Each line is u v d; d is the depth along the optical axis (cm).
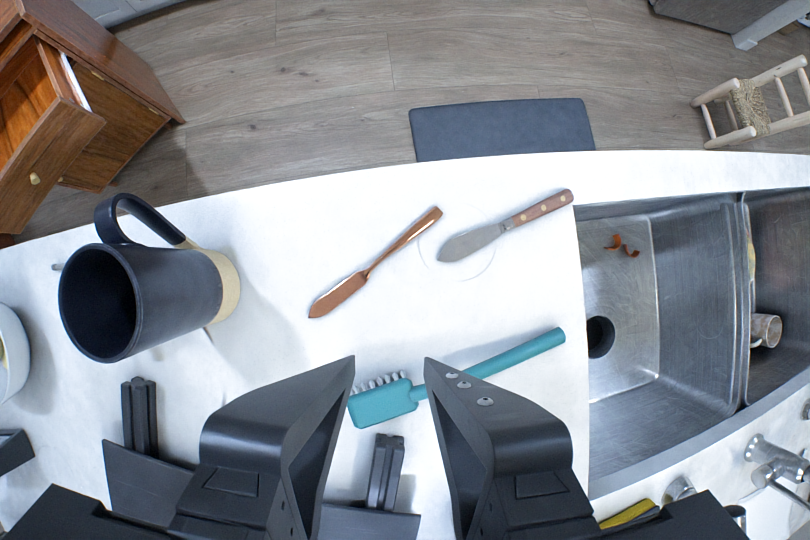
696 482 37.4
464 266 33.3
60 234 28.4
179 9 112.6
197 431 30.5
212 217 30.7
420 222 32.1
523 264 34.0
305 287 31.8
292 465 8.8
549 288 34.3
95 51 64.5
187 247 27.9
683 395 53.4
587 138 130.4
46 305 28.1
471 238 32.8
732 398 43.4
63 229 107.9
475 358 33.5
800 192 49.8
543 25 129.8
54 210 107.1
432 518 33.2
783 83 150.2
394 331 32.7
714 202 45.0
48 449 27.7
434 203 33.0
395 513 29.4
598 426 52.1
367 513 28.8
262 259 31.3
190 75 114.3
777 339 56.7
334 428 10.3
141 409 27.1
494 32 127.4
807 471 27.9
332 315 32.1
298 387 8.9
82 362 28.8
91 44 63.9
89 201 109.6
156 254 19.8
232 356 31.0
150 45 111.6
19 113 52.1
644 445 43.5
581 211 45.4
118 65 76.7
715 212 45.5
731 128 142.2
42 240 28.1
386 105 123.1
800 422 40.7
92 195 109.8
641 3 136.2
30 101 52.5
